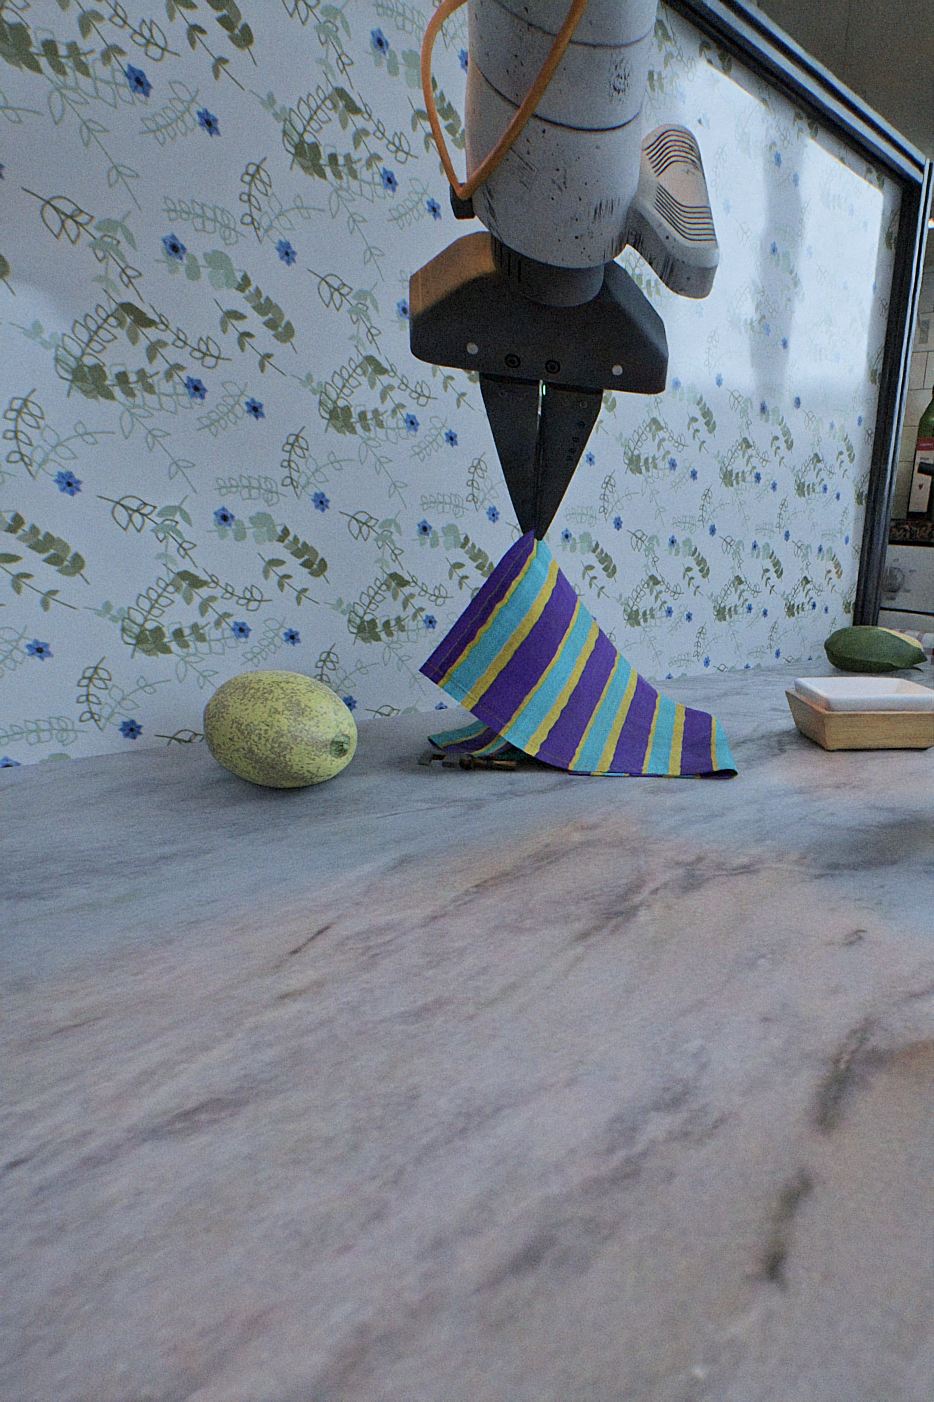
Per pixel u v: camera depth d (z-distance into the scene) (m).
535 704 0.563
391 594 0.652
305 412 0.565
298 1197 0.201
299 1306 0.173
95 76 0.438
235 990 0.284
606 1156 0.220
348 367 0.578
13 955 0.296
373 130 0.547
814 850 0.448
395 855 0.405
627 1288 0.182
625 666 0.635
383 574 0.642
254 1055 0.251
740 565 0.982
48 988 0.278
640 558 0.852
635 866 0.411
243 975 0.293
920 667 1.166
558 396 0.438
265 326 0.532
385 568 0.642
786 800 0.531
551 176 0.318
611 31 0.282
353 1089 0.239
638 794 0.523
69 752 0.517
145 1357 0.161
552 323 0.395
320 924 0.333
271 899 0.351
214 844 0.404
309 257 0.540
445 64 0.569
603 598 0.828
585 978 0.306
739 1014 0.290
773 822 0.488
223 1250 0.185
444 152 0.342
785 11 1.468
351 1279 0.180
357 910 0.347
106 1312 0.169
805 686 0.678
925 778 0.603
